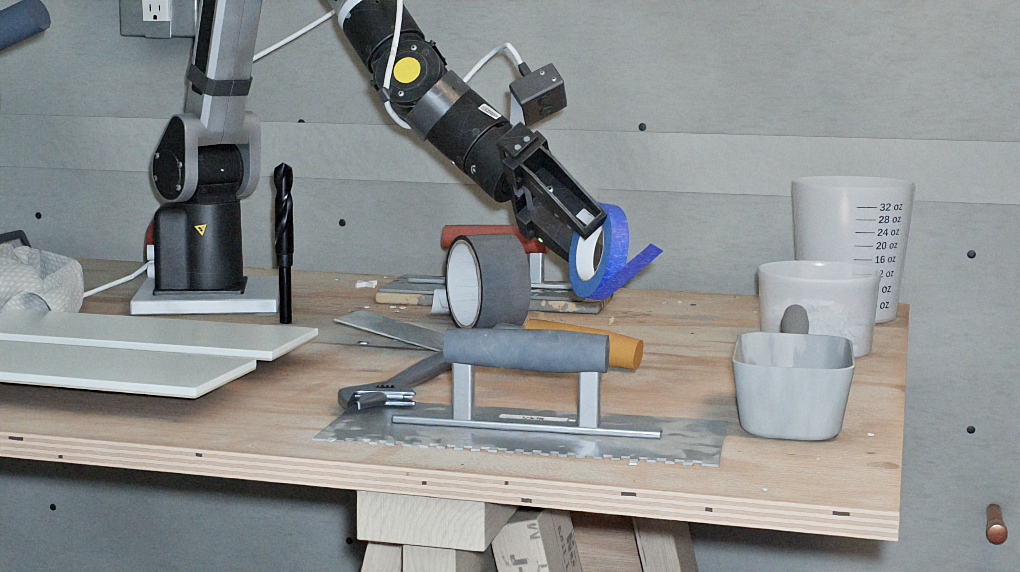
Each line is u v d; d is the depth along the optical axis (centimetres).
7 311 135.3
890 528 90.0
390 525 99.9
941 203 159.6
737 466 98.9
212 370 113.0
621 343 124.9
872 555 167.6
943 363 162.2
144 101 182.4
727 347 135.7
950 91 157.5
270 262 181.4
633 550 160.8
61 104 185.5
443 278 158.1
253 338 124.6
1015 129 156.4
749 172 164.3
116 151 184.4
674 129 165.8
